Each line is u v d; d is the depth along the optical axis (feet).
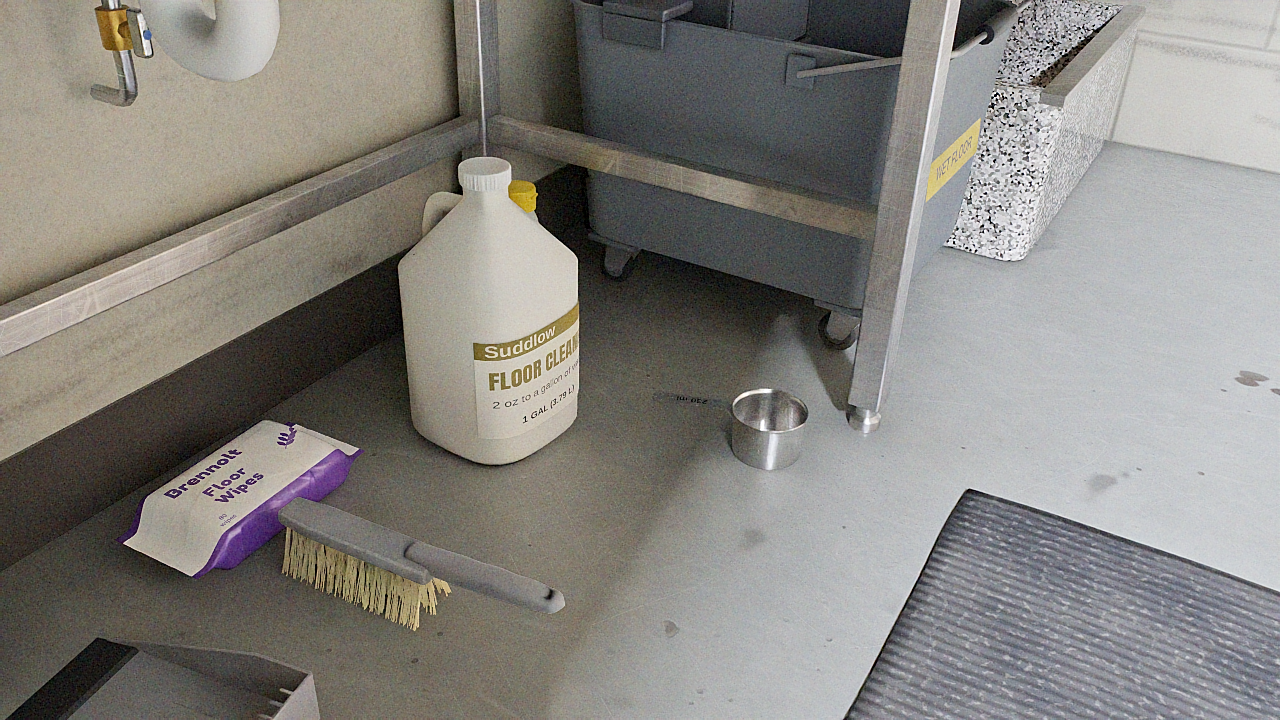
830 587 3.205
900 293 3.593
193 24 2.175
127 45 2.810
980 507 3.524
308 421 3.838
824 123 3.816
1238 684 2.912
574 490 3.556
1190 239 5.460
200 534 3.098
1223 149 6.380
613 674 2.890
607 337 4.417
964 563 3.288
